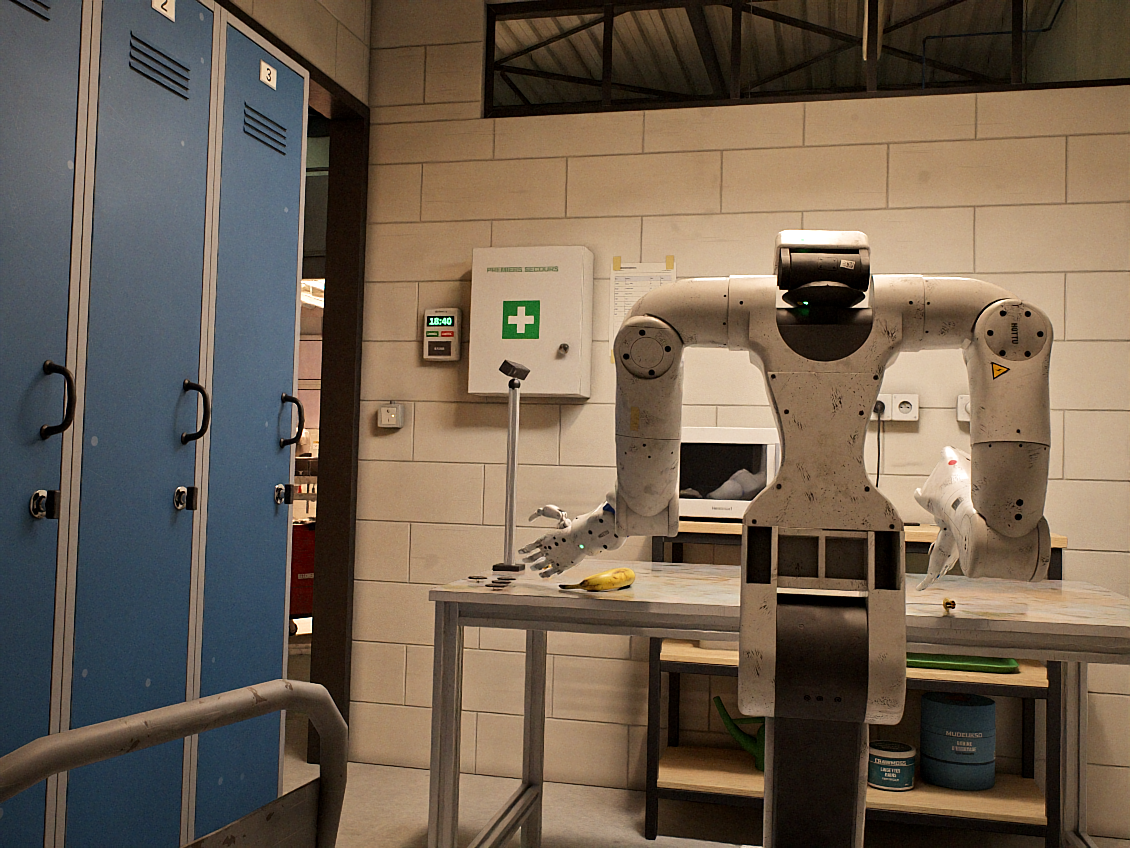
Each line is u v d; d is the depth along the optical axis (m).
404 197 3.648
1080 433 3.115
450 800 1.971
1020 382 1.335
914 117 3.264
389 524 3.607
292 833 0.812
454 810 1.997
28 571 1.485
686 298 1.446
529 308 3.366
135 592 1.712
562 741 3.435
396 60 3.677
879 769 2.909
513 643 3.487
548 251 3.360
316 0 3.325
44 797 1.522
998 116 3.207
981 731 2.933
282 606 2.165
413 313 3.621
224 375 1.948
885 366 1.390
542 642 2.678
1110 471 3.092
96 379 1.614
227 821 1.982
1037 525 1.331
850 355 1.391
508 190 3.561
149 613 1.747
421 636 3.563
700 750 3.262
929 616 1.815
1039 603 2.035
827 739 1.378
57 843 1.549
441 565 3.557
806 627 1.324
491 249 3.405
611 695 3.404
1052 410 3.139
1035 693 2.724
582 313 3.344
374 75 3.694
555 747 3.439
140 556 1.722
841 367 1.390
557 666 3.449
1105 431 3.099
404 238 3.641
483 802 3.220
